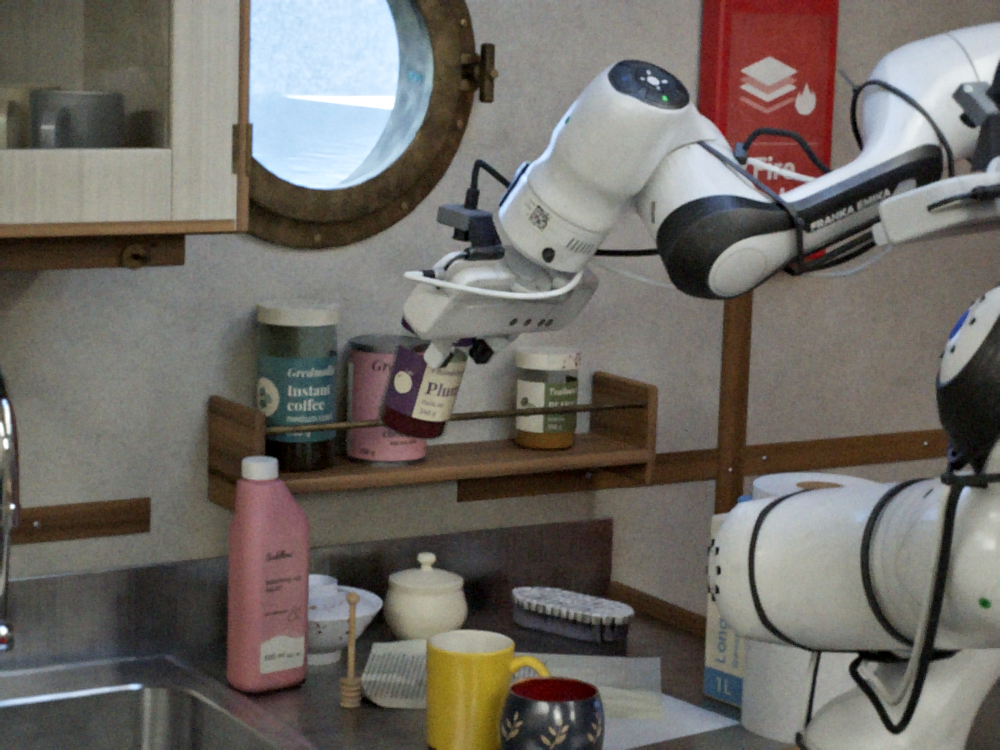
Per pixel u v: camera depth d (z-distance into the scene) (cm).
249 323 240.5
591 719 200.2
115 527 235.9
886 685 164.5
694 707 225.8
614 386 259.2
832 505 156.7
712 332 271.4
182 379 237.6
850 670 161.0
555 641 247.6
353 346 240.7
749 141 197.7
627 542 269.7
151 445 236.9
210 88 195.9
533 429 251.3
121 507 235.9
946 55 201.5
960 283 290.1
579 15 255.4
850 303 281.4
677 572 274.1
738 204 191.7
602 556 266.5
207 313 237.9
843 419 283.7
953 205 177.0
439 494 255.5
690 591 275.5
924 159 197.4
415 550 253.5
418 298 197.3
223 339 239.3
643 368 267.1
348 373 242.3
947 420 133.0
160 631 239.2
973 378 130.0
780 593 157.2
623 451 253.0
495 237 205.3
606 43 257.8
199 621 241.3
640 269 264.8
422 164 244.7
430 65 244.3
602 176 192.8
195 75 195.1
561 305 208.7
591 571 266.1
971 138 202.2
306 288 243.3
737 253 191.6
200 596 240.9
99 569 235.0
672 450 271.0
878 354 285.0
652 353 267.4
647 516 270.6
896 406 287.7
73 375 231.4
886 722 152.9
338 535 249.7
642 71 193.1
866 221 198.3
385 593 252.4
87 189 191.7
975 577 134.6
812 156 197.2
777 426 278.5
